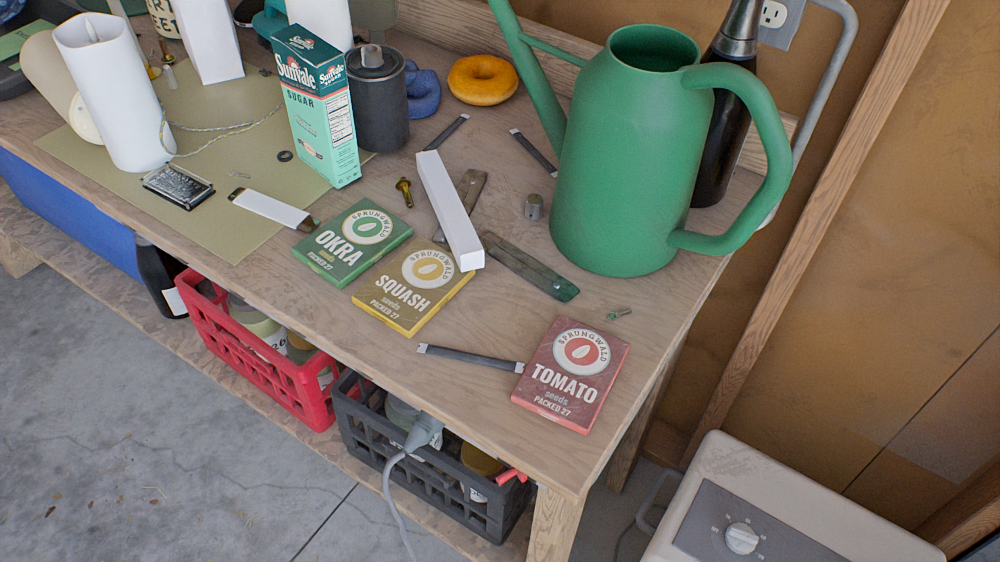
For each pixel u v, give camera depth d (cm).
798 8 74.3
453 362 70.9
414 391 68.5
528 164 92.0
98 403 162.7
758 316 111.6
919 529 132.7
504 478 71.4
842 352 118.1
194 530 144.0
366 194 87.1
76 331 176.0
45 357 170.5
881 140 91.8
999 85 80.3
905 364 112.3
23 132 92.8
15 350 171.6
